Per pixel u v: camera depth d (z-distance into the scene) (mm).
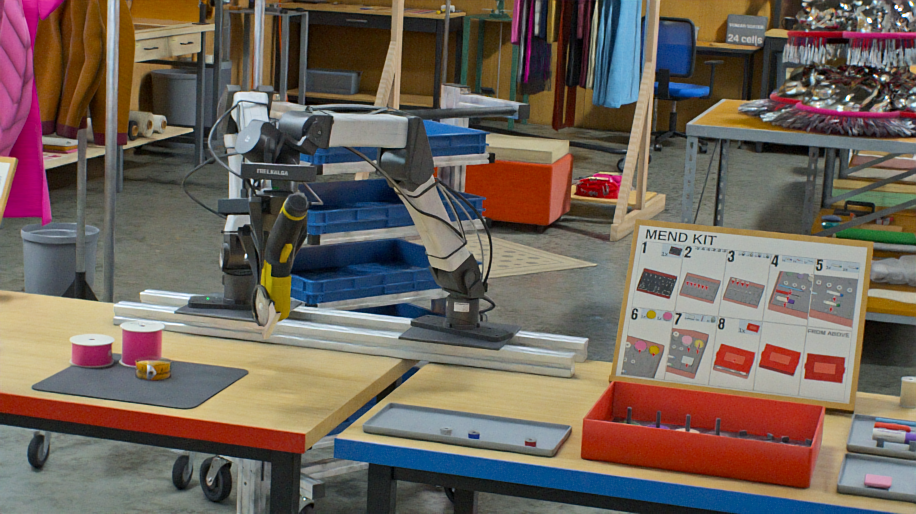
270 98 3475
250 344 3470
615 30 12154
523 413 3097
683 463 2811
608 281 8533
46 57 6065
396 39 10375
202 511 5070
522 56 12278
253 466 4893
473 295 3419
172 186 10586
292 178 2978
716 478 2795
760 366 3252
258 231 3025
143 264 8351
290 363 3345
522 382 3299
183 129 11227
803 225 8309
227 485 5110
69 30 6030
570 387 3282
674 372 3282
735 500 2737
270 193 3016
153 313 3541
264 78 14330
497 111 4908
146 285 7913
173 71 12370
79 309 3680
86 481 5272
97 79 6040
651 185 11635
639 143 9842
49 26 6049
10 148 5708
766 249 3326
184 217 9605
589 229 9902
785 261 3311
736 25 13924
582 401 3193
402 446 2872
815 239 3314
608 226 10029
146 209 9783
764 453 2774
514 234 9628
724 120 7310
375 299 4835
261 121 3044
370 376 3284
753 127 7118
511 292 8174
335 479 5412
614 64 11982
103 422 3008
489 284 8321
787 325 3268
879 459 2906
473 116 4860
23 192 5884
